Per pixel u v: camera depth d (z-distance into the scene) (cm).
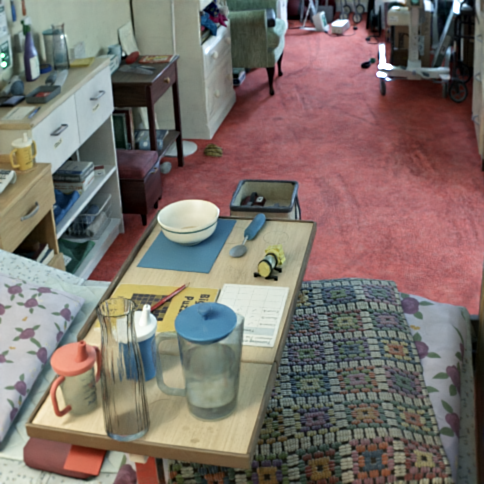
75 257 380.3
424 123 540.1
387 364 180.4
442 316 199.6
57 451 173.9
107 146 404.3
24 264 251.3
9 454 180.6
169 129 490.9
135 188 418.1
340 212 428.9
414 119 547.7
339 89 613.1
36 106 327.5
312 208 435.0
